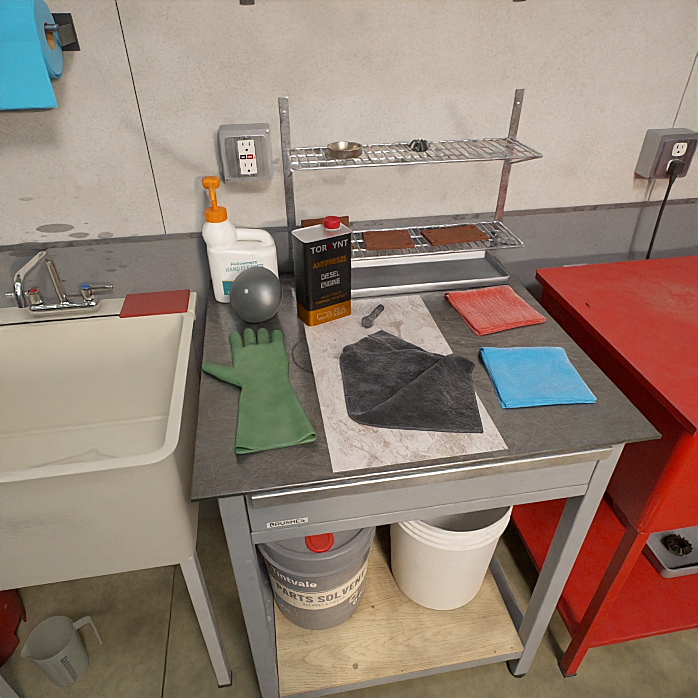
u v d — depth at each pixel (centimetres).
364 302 119.1
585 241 141.3
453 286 123.7
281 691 121.4
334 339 107.0
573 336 116.4
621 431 85.3
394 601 138.8
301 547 113.7
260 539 87.1
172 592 158.4
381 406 87.9
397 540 130.3
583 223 138.0
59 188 111.4
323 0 100.2
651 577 144.1
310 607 125.0
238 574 91.6
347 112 112.4
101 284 120.6
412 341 106.3
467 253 136.1
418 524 118.1
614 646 144.8
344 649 129.0
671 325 106.3
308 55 105.1
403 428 85.4
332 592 121.6
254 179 111.7
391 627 133.3
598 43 113.0
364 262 132.5
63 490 85.7
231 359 101.7
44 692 135.9
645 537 104.2
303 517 85.7
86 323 119.1
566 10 108.3
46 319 119.6
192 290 130.0
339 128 114.0
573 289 118.6
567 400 90.7
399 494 86.5
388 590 141.3
